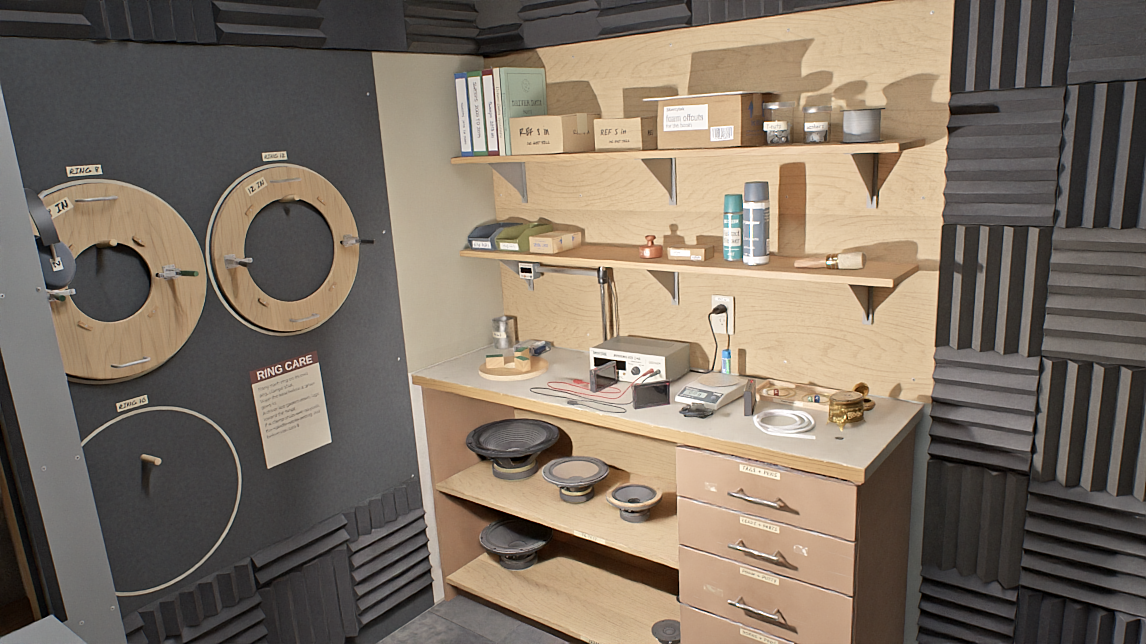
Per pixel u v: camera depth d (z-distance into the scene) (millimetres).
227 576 2092
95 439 1827
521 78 2425
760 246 2052
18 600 1714
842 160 2021
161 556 1980
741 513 1927
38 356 1374
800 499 1817
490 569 2790
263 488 2186
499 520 2893
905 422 1924
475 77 2436
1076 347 1778
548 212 2647
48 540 1419
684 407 2065
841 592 1809
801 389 2185
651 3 2230
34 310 1362
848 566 1783
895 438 1855
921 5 1829
